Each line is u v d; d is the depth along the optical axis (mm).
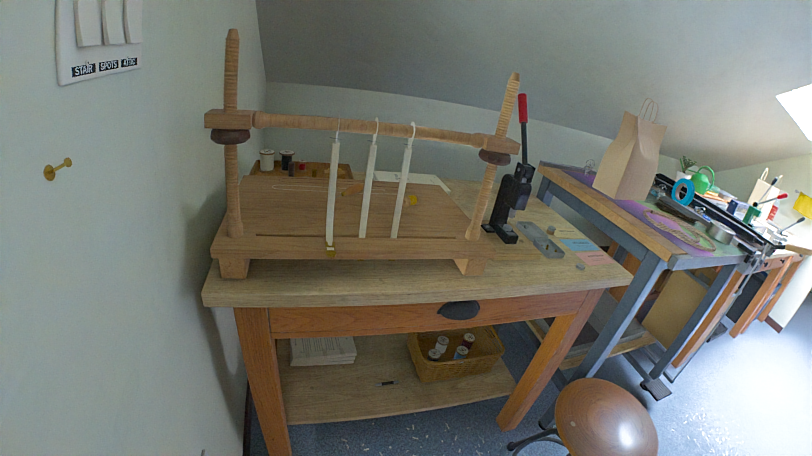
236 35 384
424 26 1114
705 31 892
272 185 739
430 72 1454
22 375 138
